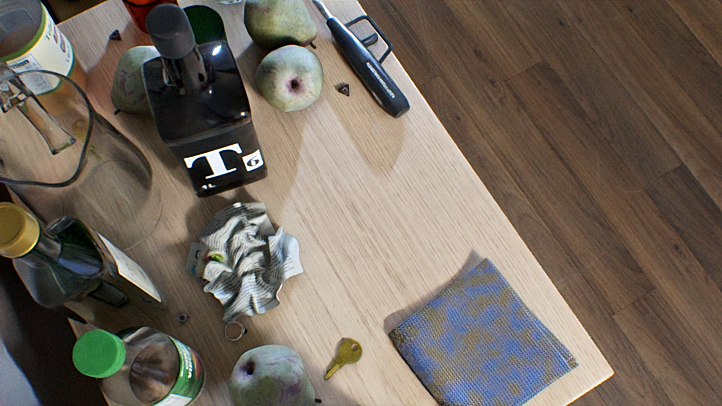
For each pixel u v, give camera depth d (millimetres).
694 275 1639
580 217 1681
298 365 657
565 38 1836
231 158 688
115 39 821
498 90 1787
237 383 643
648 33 1842
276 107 766
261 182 769
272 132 788
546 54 1820
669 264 1647
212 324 719
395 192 766
